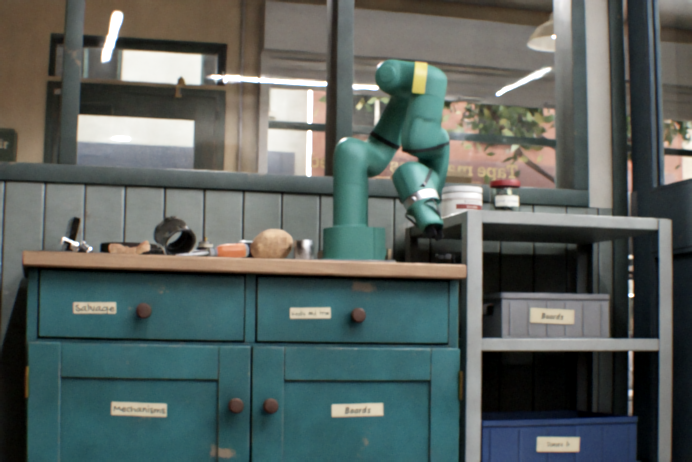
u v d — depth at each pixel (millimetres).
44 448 2192
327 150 3023
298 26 7044
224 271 2309
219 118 7037
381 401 2392
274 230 2441
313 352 2356
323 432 2353
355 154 2588
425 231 2519
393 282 2433
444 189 2863
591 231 2719
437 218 2494
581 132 3139
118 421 2242
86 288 2259
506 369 3028
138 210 2801
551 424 2613
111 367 2242
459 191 2837
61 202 2750
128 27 6940
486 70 7469
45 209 2739
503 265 3051
